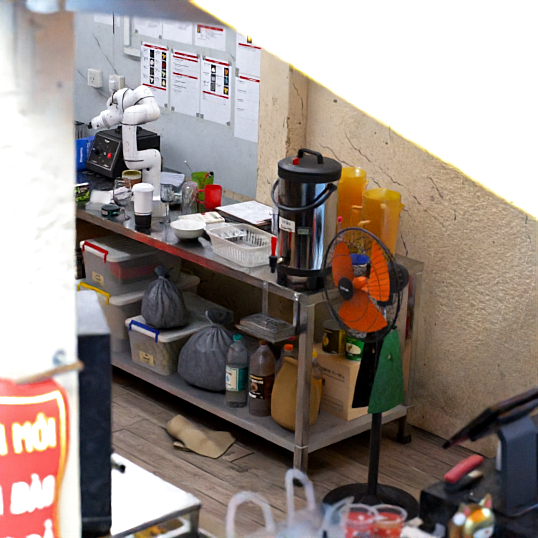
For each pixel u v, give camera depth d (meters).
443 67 2.205
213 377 6.316
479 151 1.949
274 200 5.733
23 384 2.738
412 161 6.230
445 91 2.118
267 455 6.207
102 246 6.764
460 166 1.889
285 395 5.976
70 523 2.993
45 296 2.805
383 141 6.328
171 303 6.462
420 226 6.270
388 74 2.121
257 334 5.737
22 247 2.739
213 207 6.722
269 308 6.889
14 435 2.717
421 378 6.437
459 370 6.266
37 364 2.832
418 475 6.067
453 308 6.224
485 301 6.087
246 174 7.000
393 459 6.203
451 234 6.152
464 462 3.949
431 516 3.916
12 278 2.741
